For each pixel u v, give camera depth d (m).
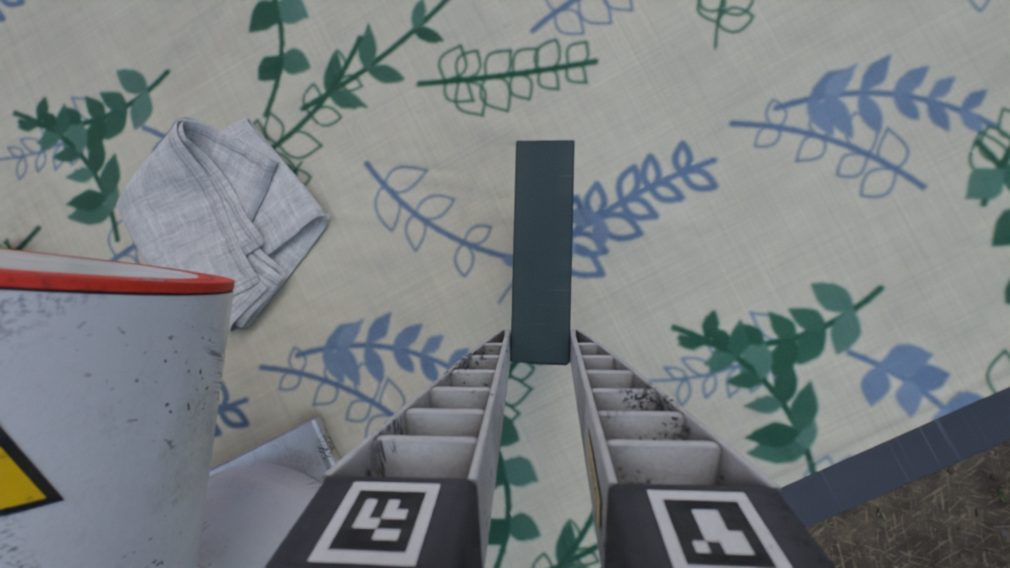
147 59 0.294
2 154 0.304
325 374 0.280
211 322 0.130
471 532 0.077
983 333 0.244
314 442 0.269
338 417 0.279
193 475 0.131
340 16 0.282
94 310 0.096
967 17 0.247
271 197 0.275
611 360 0.149
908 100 0.249
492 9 0.273
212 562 0.202
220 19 0.290
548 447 0.267
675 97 0.261
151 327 0.108
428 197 0.275
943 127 0.247
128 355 0.104
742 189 0.257
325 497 0.081
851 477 0.253
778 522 0.071
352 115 0.280
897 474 0.251
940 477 0.965
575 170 0.267
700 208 0.259
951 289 0.246
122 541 0.108
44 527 0.093
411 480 0.084
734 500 0.076
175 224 0.269
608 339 0.264
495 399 0.121
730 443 0.257
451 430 0.114
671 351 0.260
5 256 0.122
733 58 0.259
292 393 0.282
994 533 0.953
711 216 0.259
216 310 0.132
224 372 0.287
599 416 0.109
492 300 0.271
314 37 0.283
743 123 0.258
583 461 0.264
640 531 0.071
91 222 0.297
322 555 0.068
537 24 0.270
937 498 0.965
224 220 0.271
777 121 0.256
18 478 0.089
